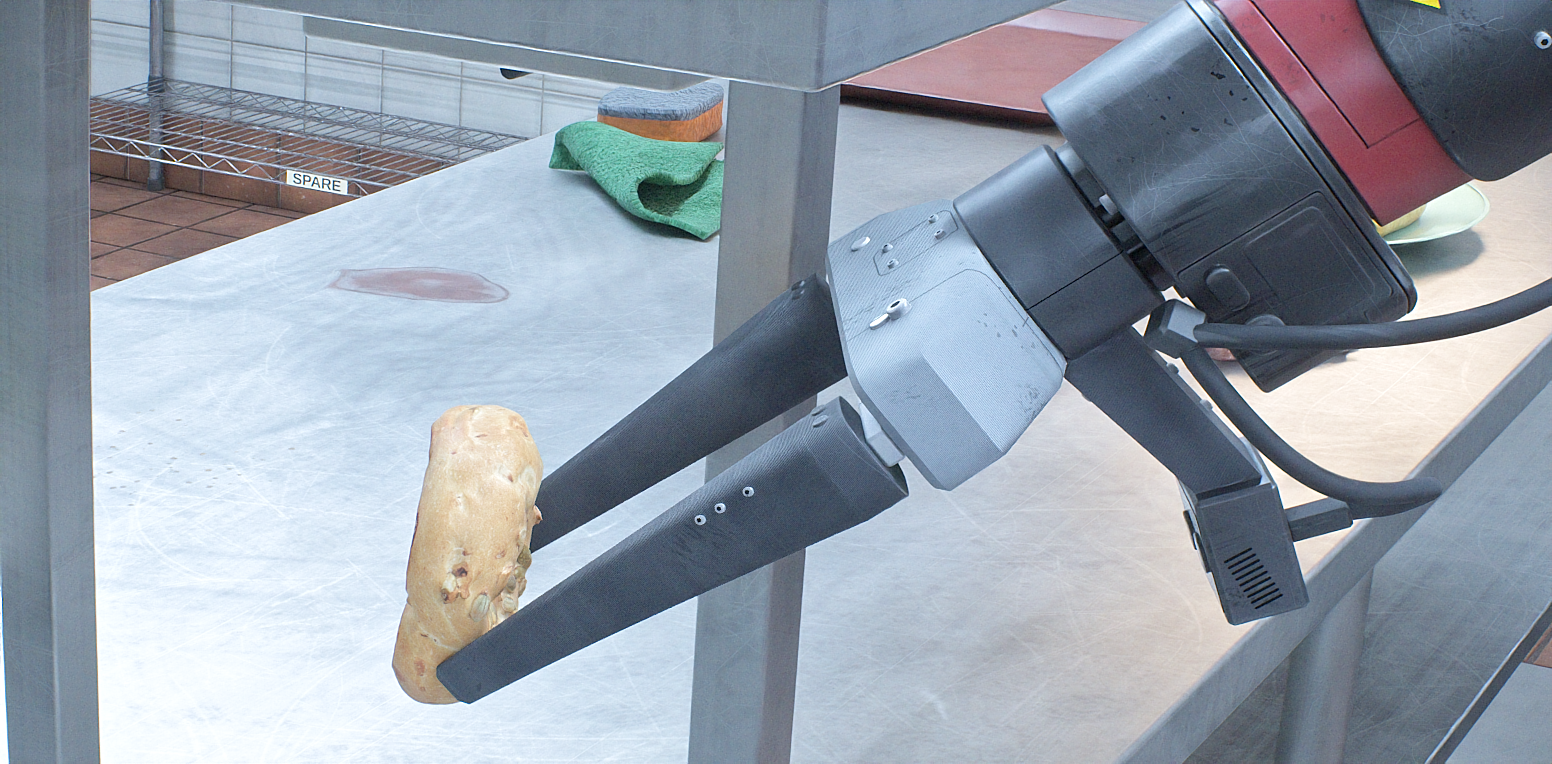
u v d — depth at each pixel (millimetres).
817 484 762
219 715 1235
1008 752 1243
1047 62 2573
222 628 1322
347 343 1725
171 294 1799
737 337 879
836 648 1339
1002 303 781
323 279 1845
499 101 4974
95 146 5373
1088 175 794
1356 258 789
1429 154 772
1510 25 752
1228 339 784
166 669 1276
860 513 765
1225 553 828
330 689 1266
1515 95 761
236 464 1523
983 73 2514
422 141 5064
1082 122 784
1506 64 756
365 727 1232
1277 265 786
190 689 1258
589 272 1890
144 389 1627
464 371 1687
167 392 1625
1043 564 1450
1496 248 2070
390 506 1478
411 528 1451
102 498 1466
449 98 5016
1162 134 773
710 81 2438
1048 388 784
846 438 758
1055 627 1375
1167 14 799
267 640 1312
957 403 760
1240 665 1374
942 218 830
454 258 1904
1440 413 1708
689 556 779
